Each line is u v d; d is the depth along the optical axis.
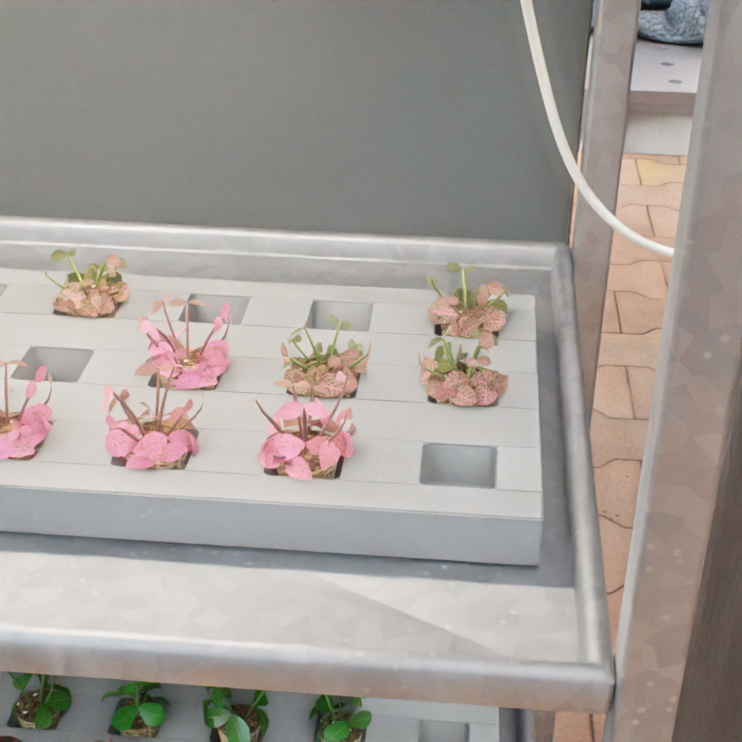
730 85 0.404
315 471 0.642
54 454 0.653
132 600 0.603
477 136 0.883
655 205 2.723
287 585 0.614
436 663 0.545
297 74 0.872
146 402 0.698
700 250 0.433
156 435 0.644
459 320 0.770
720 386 0.459
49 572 0.620
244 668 0.552
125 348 0.749
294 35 0.858
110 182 0.924
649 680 0.533
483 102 0.870
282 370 0.730
